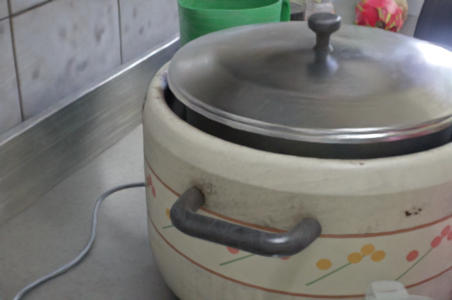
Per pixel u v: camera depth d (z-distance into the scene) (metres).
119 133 0.899
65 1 0.782
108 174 0.821
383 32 0.636
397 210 0.476
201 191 0.504
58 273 0.646
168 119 0.524
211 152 0.489
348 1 1.528
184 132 0.507
